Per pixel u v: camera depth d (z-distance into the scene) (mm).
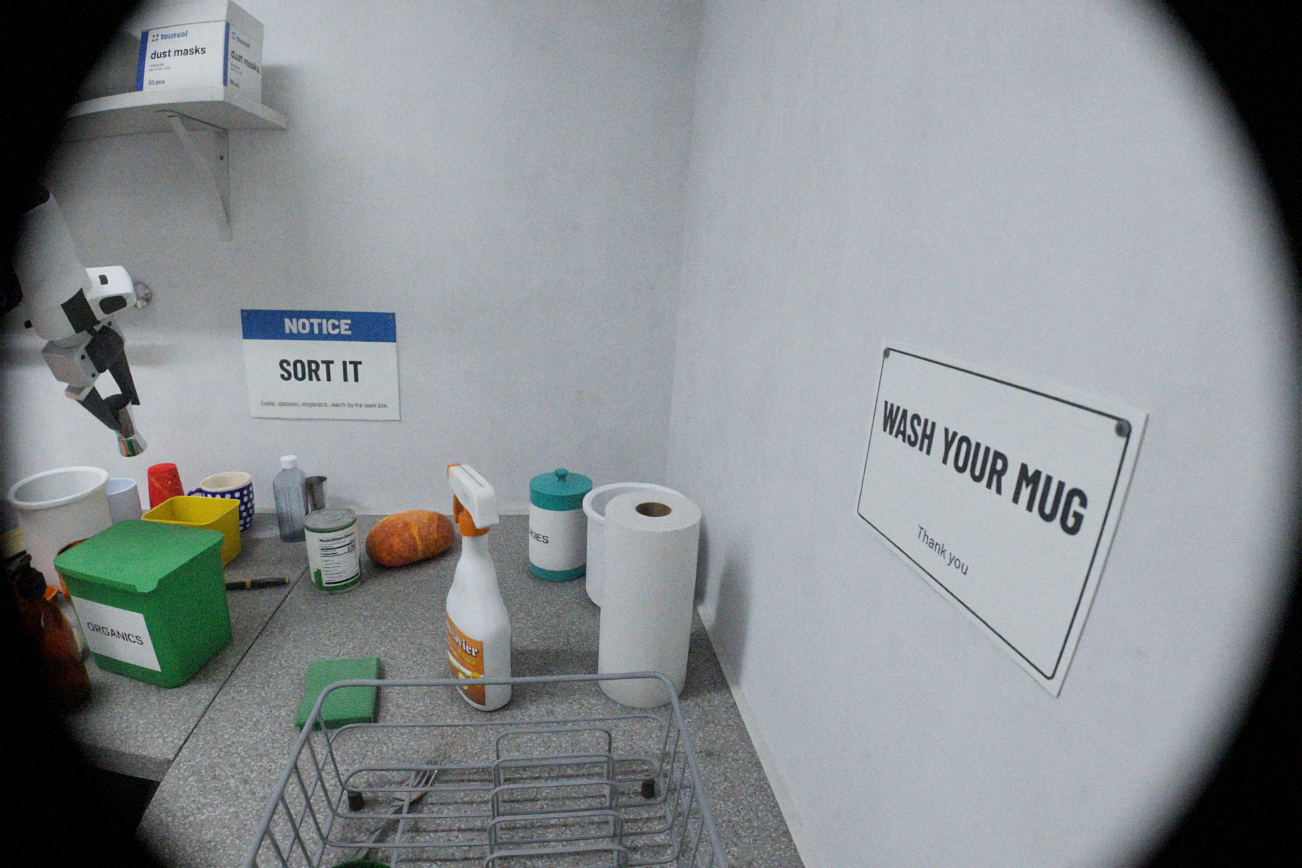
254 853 324
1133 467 220
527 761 576
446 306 1031
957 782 316
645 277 1075
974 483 317
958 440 331
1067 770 241
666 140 1015
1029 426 278
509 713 640
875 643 415
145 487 1020
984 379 310
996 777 286
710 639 801
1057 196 260
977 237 318
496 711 641
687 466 1005
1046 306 269
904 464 384
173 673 598
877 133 421
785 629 577
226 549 869
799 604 547
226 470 1040
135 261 913
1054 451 262
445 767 531
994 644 297
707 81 913
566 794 541
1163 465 208
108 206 877
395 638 750
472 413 1091
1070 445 252
